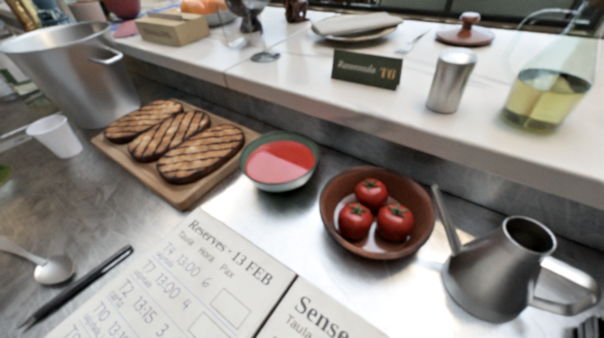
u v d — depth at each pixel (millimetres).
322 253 363
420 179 443
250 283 327
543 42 529
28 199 482
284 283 324
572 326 281
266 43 644
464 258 293
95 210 450
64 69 535
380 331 276
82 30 652
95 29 651
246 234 394
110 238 406
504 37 564
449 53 328
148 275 344
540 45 519
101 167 536
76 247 398
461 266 294
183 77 719
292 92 452
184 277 338
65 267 370
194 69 594
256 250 360
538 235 253
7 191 502
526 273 244
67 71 539
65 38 648
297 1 706
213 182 467
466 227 377
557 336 275
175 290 327
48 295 346
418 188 380
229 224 410
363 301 314
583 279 228
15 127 682
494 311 274
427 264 341
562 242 351
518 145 308
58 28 634
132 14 900
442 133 336
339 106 408
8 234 425
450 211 399
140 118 595
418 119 361
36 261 375
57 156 574
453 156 343
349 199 421
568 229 346
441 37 558
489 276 264
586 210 320
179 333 291
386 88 429
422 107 383
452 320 293
